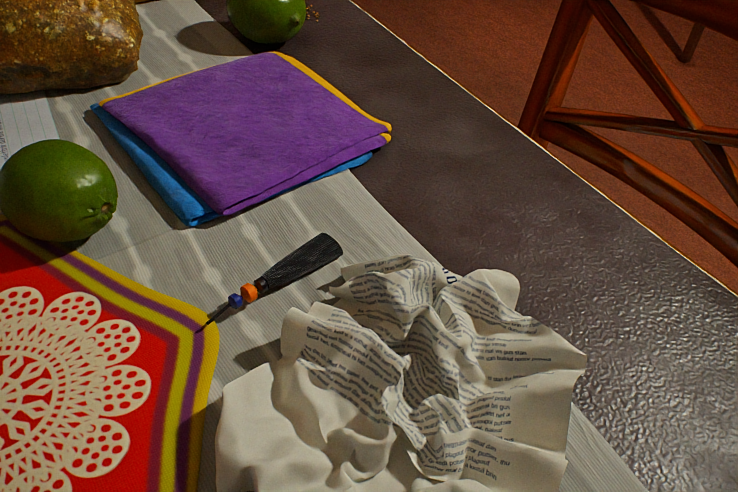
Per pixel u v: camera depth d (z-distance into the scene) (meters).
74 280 0.420
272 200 0.481
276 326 0.404
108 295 0.413
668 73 2.144
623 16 2.400
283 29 0.604
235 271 0.433
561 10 0.825
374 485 0.337
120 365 0.377
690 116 0.779
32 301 0.407
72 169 0.409
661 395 0.385
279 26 0.600
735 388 0.391
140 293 0.415
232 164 0.483
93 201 0.413
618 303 0.432
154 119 0.515
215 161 0.483
